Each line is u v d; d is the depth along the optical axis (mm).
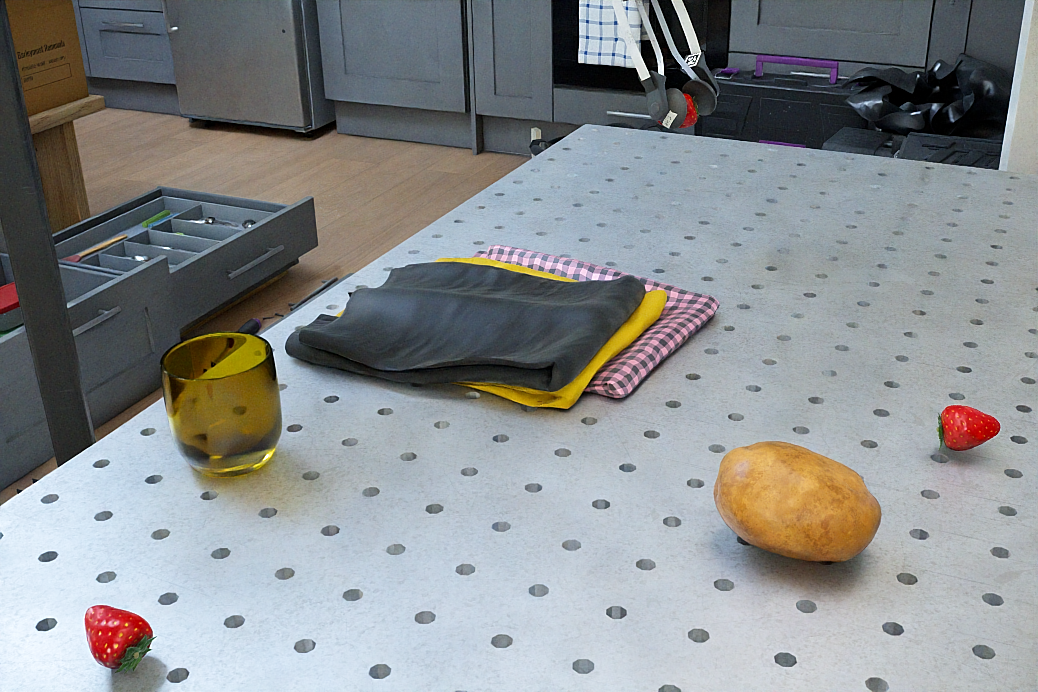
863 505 676
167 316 2523
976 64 3149
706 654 631
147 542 735
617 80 3743
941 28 3250
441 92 4045
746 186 1356
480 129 4081
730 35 3522
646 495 774
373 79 4143
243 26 4165
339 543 731
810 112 3299
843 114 3254
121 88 4765
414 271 1077
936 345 968
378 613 668
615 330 932
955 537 722
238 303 2958
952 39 3249
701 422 860
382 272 1137
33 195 1000
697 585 686
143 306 2447
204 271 2661
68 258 2851
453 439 845
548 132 3988
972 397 886
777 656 631
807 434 841
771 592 678
